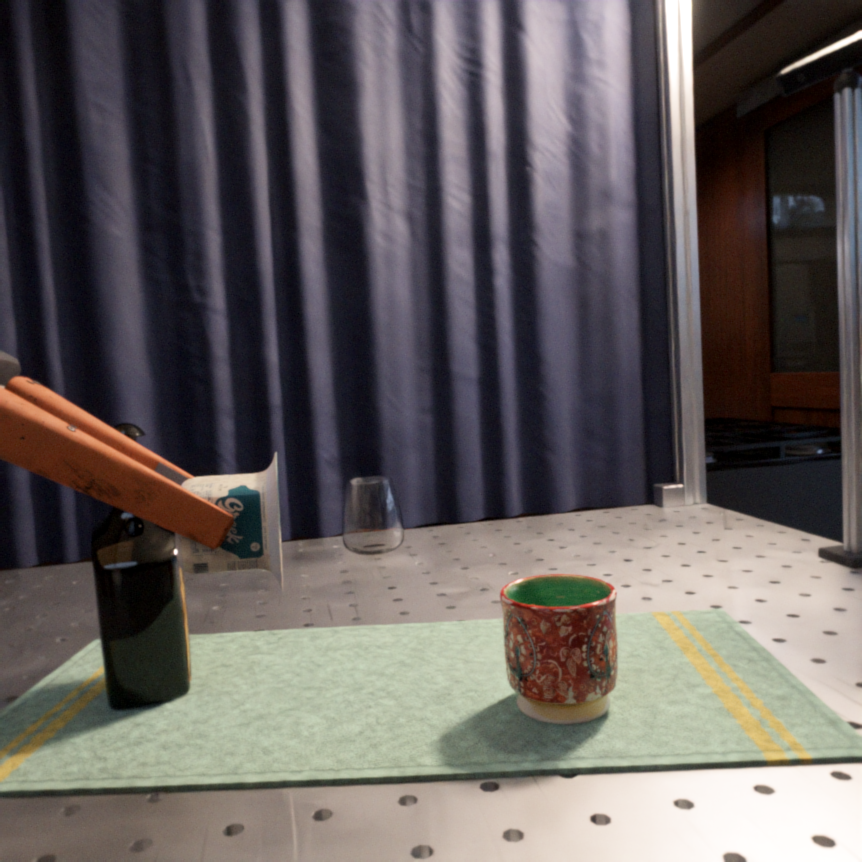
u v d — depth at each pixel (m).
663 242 1.294
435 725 0.534
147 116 1.143
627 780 0.456
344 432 1.237
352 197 1.194
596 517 1.232
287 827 0.430
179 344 1.174
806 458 1.622
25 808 0.468
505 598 0.537
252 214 1.164
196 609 0.863
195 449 1.184
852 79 0.836
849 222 0.851
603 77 1.256
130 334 1.151
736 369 2.751
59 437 0.323
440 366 1.249
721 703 0.540
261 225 1.169
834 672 0.589
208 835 0.427
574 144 1.271
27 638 0.798
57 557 1.153
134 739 0.542
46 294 1.122
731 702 0.541
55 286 1.132
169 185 1.150
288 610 0.837
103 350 1.134
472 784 0.463
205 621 0.817
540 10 1.240
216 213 1.166
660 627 0.700
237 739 0.532
